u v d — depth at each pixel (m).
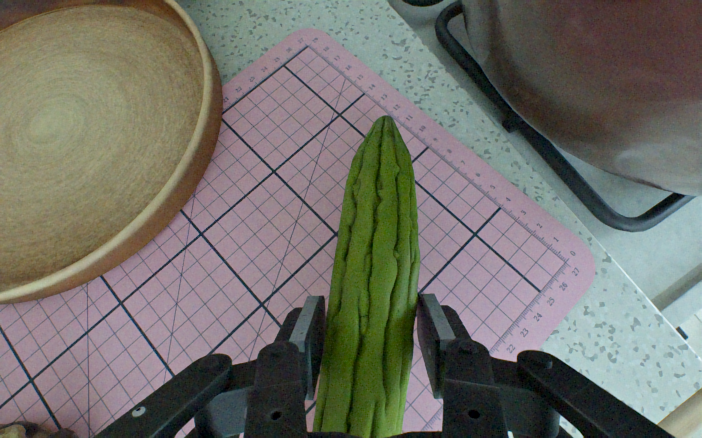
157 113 0.182
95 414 0.146
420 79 0.194
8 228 0.165
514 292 0.155
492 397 0.069
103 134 0.180
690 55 0.095
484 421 0.063
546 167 0.229
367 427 0.109
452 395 0.070
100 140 0.179
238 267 0.163
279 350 0.094
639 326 0.151
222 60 0.203
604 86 0.125
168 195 0.152
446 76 0.194
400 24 0.206
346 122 0.184
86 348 0.154
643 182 0.168
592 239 0.164
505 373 0.091
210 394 0.084
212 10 0.215
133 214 0.164
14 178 0.174
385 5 0.211
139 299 0.160
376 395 0.111
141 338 0.155
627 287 0.156
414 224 0.139
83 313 0.159
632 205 0.219
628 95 0.121
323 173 0.176
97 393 0.148
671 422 0.141
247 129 0.185
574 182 0.209
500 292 0.155
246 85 0.194
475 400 0.069
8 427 0.123
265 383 0.083
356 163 0.149
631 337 0.150
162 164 0.172
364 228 0.127
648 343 0.149
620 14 0.100
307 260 0.162
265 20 0.211
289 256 0.163
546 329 0.149
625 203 0.220
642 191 0.222
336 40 0.205
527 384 0.085
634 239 0.213
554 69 0.139
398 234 0.130
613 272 0.159
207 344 0.153
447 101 0.189
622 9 0.099
